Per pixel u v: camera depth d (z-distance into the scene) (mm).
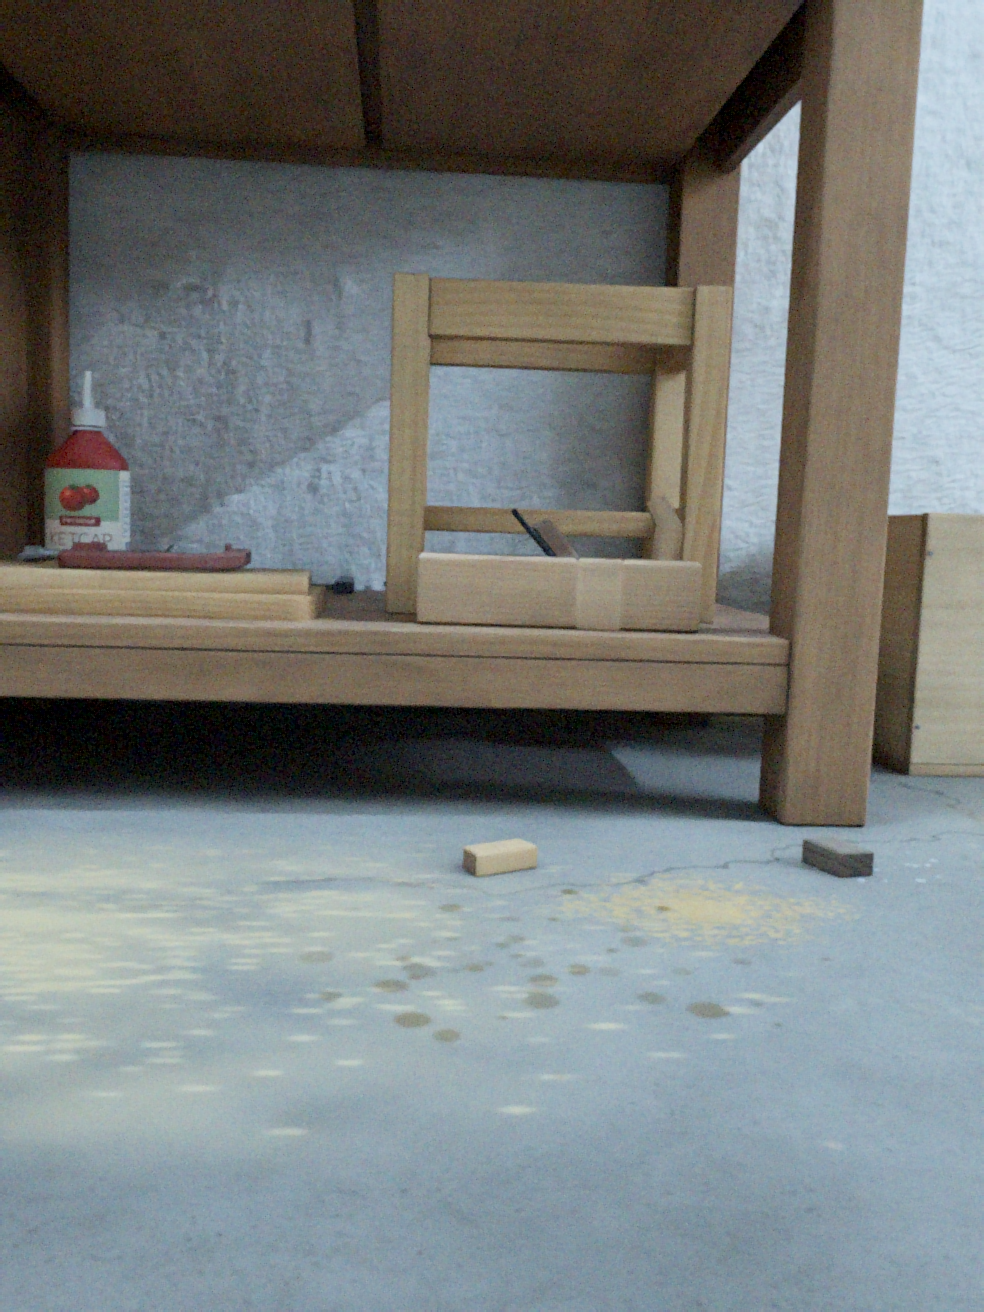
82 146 1368
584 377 1478
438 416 1471
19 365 1323
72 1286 361
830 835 942
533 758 1216
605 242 1461
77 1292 359
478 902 744
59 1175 421
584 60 1101
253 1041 535
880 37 900
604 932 696
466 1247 388
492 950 660
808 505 936
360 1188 420
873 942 695
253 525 1469
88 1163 430
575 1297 364
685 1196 422
